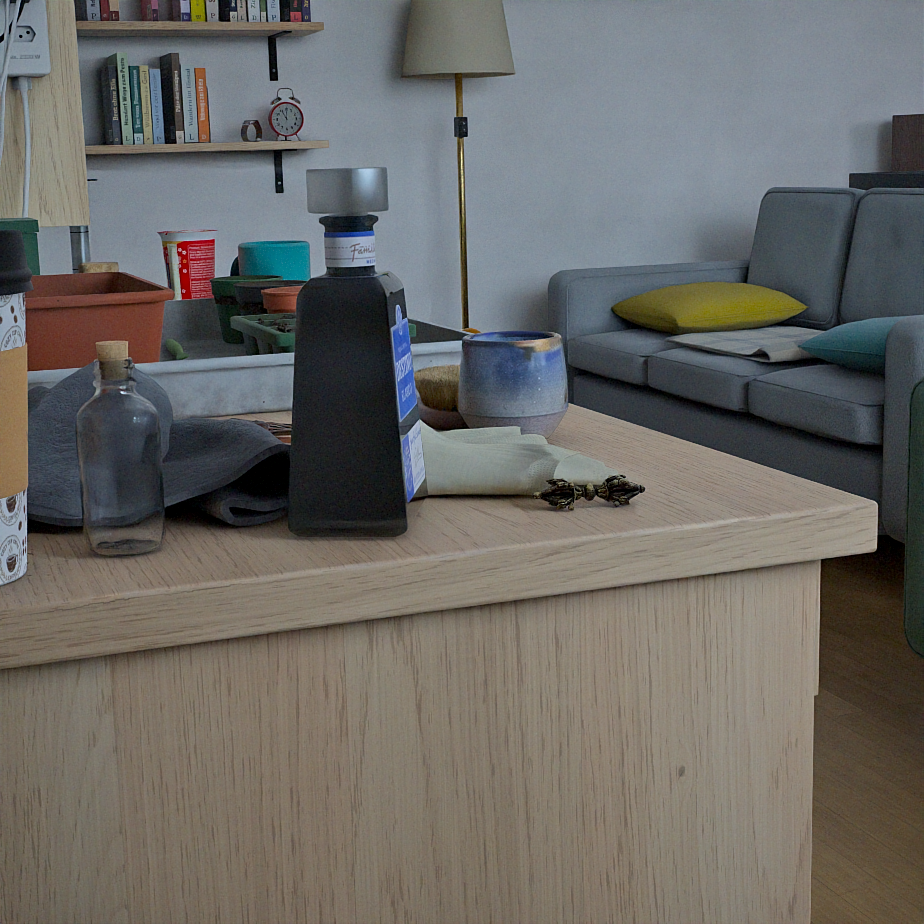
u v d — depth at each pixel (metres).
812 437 3.492
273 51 4.597
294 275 1.742
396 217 4.823
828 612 3.182
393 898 0.765
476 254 4.937
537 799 0.785
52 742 0.691
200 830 0.723
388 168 4.787
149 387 0.913
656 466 0.921
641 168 5.090
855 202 4.277
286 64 4.622
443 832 0.769
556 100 4.945
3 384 0.677
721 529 0.782
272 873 0.740
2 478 0.684
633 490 0.822
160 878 0.720
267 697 0.724
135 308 1.138
